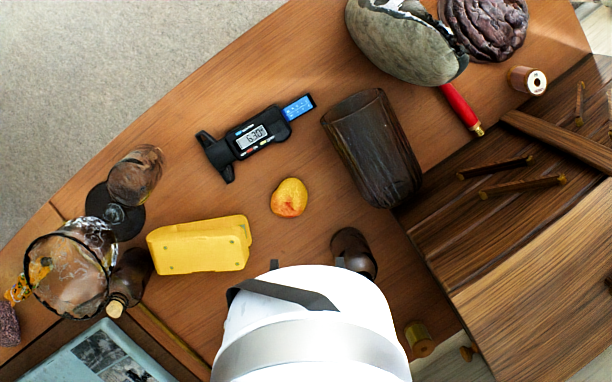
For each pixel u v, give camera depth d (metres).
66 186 0.444
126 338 0.495
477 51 0.416
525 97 0.445
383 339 0.146
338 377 0.120
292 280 0.186
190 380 0.536
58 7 1.053
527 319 0.301
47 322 0.498
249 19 1.112
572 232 0.279
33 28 1.063
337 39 0.416
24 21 1.052
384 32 0.310
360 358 0.130
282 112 0.429
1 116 1.134
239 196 0.460
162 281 0.487
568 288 0.296
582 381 0.366
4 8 1.030
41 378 0.499
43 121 1.153
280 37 0.412
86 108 1.153
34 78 1.110
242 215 0.464
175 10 1.089
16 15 1.043
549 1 0.410
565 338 0.314
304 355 0.129
